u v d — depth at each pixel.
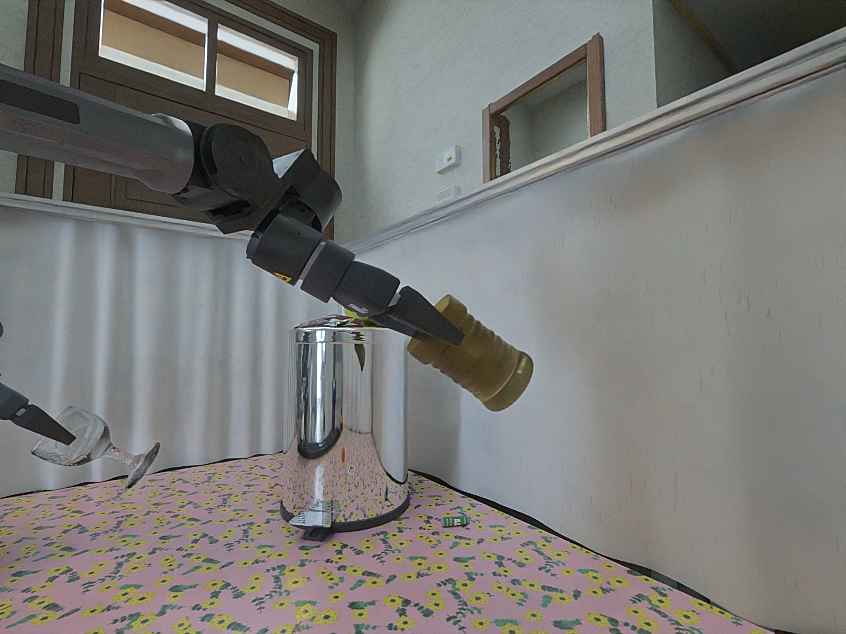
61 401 0.909
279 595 0.519
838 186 0.437
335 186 0.416
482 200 0.818
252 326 1.176
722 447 0.501
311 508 0.702
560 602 0.505
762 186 0.491
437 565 0.589
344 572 0.571
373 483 0.717
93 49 1.656
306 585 0.541
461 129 1.571
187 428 1.072
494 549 0.634
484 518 0.746
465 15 1.580
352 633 0.451
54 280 0.923
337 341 0.712
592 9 1.135
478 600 0.509
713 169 0.527
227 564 0.592
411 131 1.856
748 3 1.100
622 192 0.637
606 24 1.099
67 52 1.599
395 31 2.009
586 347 0.663
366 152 2.208
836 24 1.173
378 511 0.719
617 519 0.609
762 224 0.489
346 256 0.383
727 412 0.498
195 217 1.842
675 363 0.562
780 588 0.459
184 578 0.557
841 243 0.434
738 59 1.318
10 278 0.876
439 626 0.462
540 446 0.738
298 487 0.717
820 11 1.127
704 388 0.524
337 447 0.702
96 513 0.769
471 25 1.548
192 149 0.291
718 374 0.509
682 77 1.095
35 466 0.890
